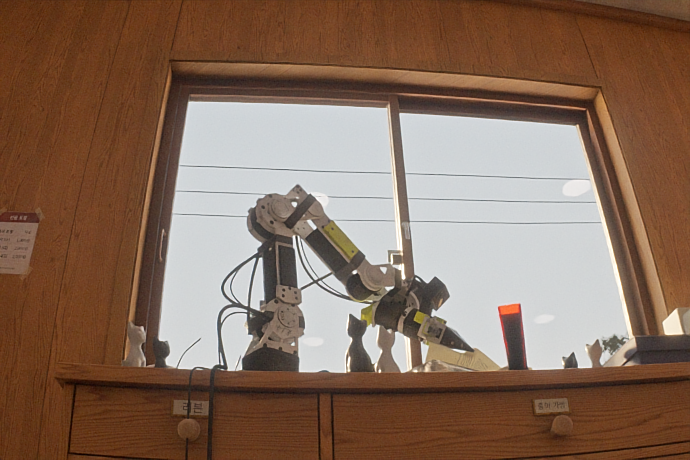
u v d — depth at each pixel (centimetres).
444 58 245.6
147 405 103.0
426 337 136.6
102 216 192.8
